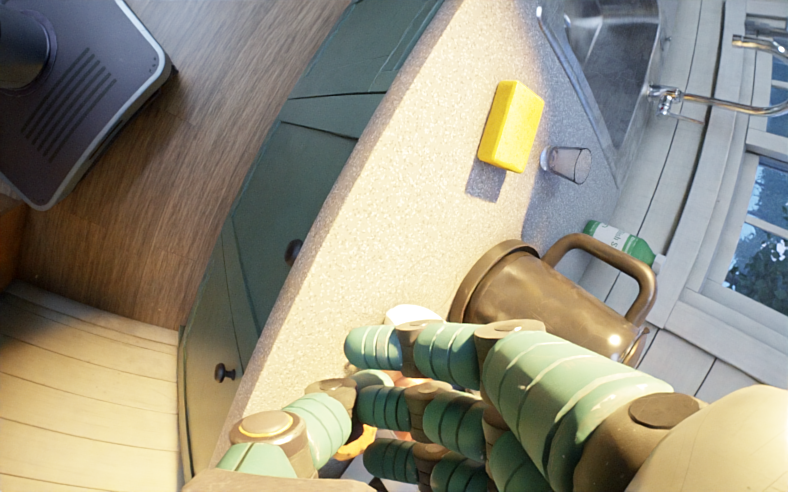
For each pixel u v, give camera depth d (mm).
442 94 285
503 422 103
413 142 286
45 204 472
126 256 847
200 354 670
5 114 348
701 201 502
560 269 569
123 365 711
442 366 123
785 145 376
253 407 284
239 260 609
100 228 768
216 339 591
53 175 470
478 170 346
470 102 307
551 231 493
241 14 813
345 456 284
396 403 148
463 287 390
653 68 579
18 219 541
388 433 399
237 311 510
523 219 431
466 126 314
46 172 456
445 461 132
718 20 531
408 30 422
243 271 574
